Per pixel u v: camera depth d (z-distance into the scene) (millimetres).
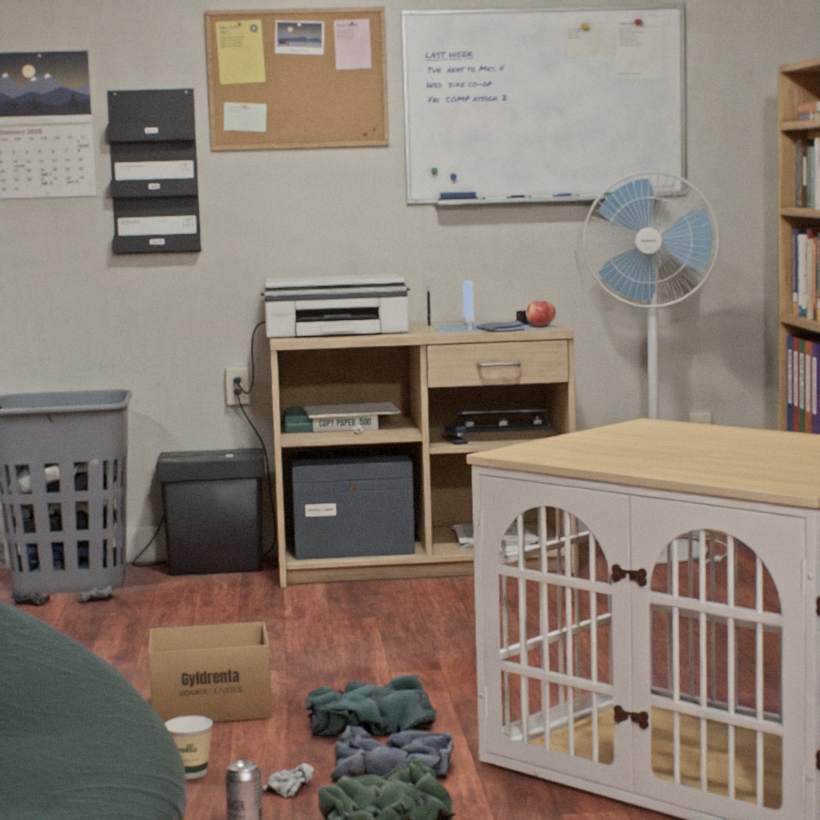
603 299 5541
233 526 5298
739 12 5451
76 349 5425
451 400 5524
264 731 3798
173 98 5340
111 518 5117
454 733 3745
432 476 5552
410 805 3173
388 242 5459
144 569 5413
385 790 3205
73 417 5038
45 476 5066
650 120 5460
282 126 5371
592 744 3586
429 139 5412
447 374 5064
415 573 5187
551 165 5454
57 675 3079
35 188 5342
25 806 2841
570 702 3363
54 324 5408
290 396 5479
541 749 3424
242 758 3626
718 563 5254
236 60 5331
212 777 3517
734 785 3325
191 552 5301
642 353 5575
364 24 5348
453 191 5440
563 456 3405
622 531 3215
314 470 5134
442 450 5122
